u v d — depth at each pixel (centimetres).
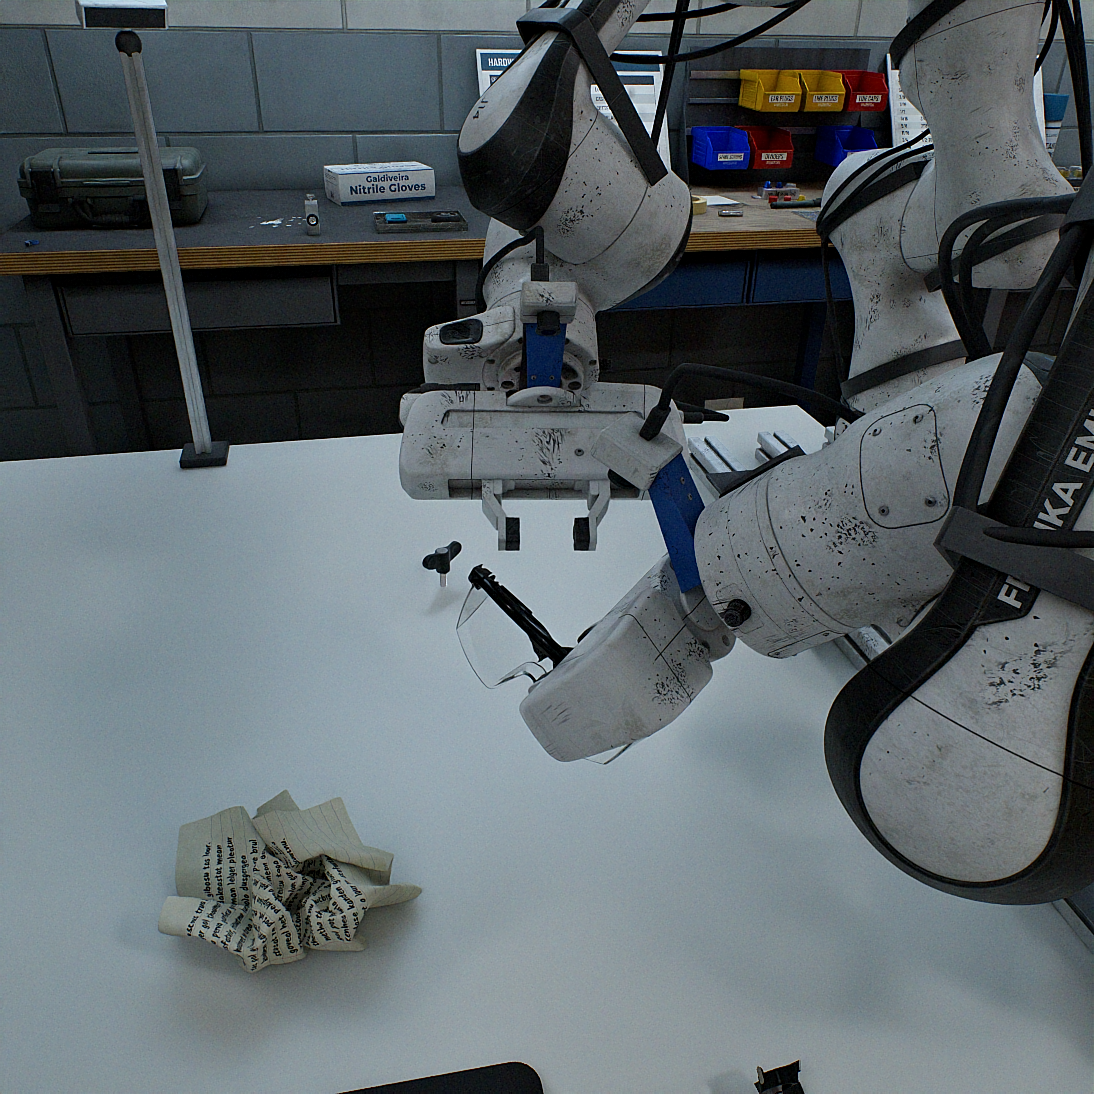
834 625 42.1
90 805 71.7
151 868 66.5
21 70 189.7
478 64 204.6
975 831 30.0
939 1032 56.7
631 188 62.4
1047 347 280.1
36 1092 52.7
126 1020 56.5
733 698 84.2
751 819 71.5
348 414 241.7
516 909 64.0
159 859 67.2
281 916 58.1
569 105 58.6
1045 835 29.3
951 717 30.2
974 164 79.2
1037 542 27.9
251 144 205.6
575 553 106.4
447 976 59.4
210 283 166.3
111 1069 53.9
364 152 211.5
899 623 41.4
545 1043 55.7
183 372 119.9
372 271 171.7
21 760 75.8
